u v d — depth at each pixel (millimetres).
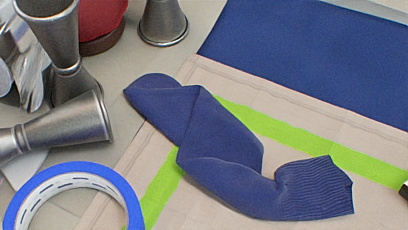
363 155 371
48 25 328
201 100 396
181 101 403
